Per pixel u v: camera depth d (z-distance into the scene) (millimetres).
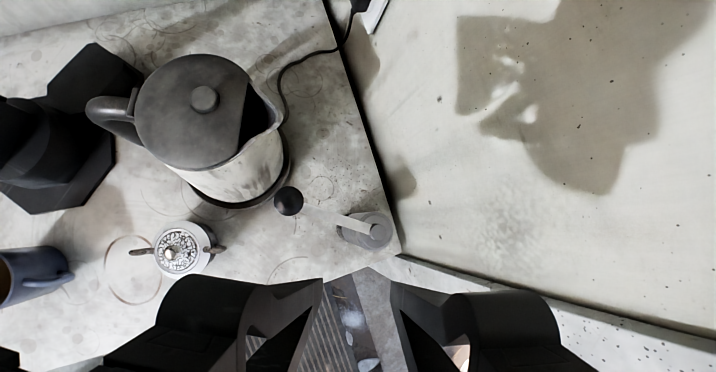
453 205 331
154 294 357
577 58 148
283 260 420
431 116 324
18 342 287
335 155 472
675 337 117
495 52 208
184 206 390
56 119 297
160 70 211
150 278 359
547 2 154
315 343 1223
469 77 245
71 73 320
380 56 401
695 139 103
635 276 143
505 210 248
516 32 183
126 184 369
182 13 432
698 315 111
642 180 130
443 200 350
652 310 135
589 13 133
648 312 137
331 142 473
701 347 103
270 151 303
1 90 327
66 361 303
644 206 132
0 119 238
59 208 327
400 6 312
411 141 388
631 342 137
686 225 113
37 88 345
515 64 194
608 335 152
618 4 118
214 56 227
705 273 107
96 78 330
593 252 169
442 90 290
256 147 251
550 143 185
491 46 210
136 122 201
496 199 256
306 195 447
